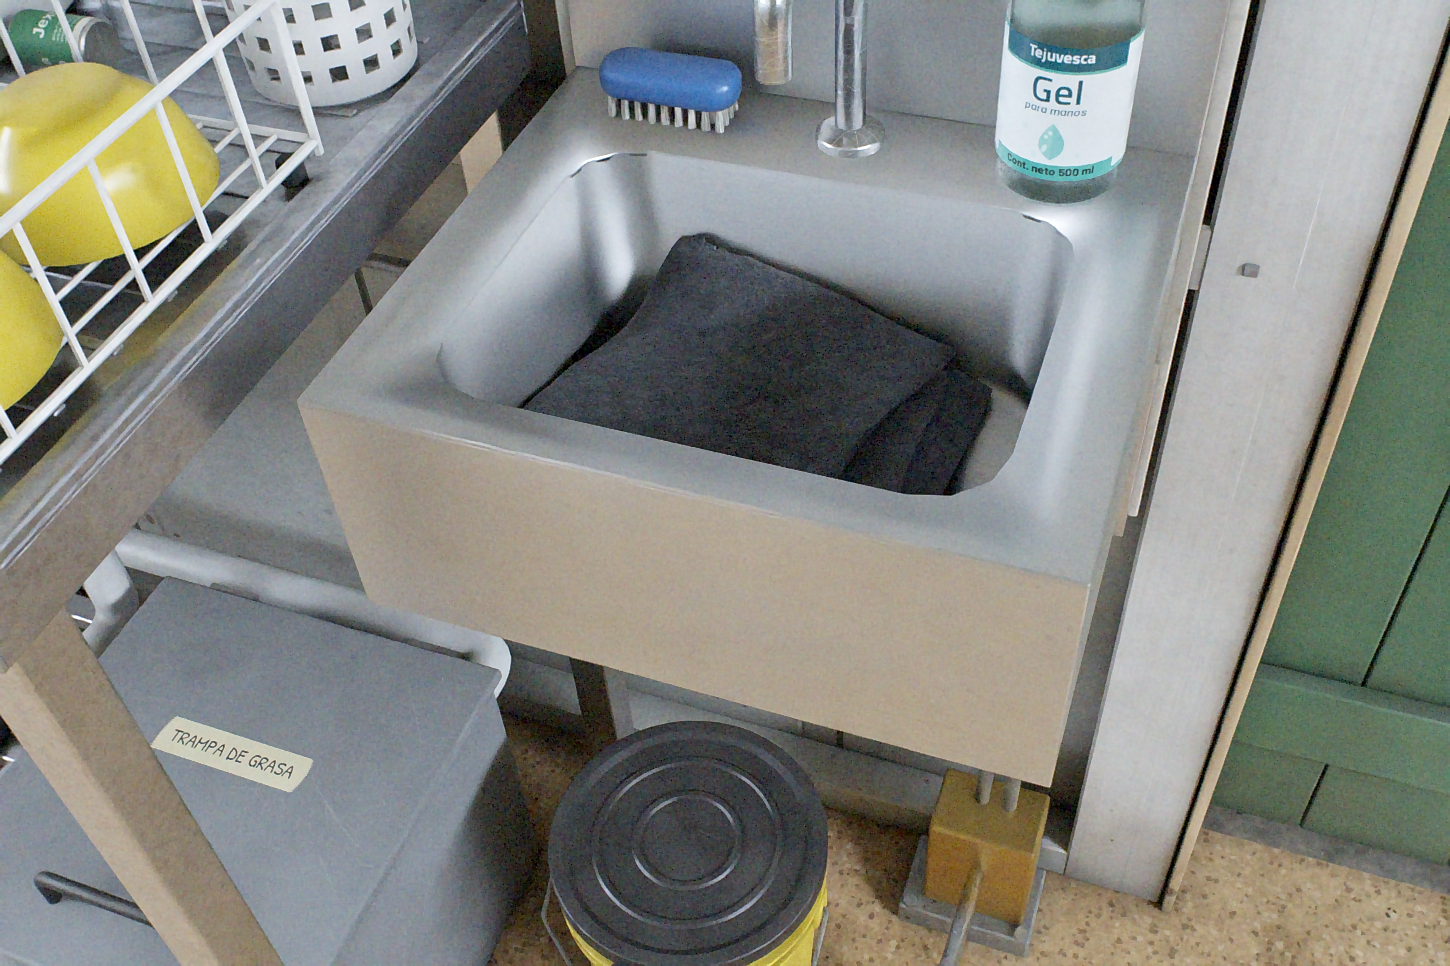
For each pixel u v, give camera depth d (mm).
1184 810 1299
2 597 608
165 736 1247
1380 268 846
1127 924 1409
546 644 798
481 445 692
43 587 630
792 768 1230
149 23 941
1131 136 832
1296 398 942
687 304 882
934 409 851
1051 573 614
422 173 855
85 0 970
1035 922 1416
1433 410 1054
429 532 761
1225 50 782
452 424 701
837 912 1436
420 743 1228
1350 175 820
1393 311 1009
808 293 867
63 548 636
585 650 787
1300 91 796
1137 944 1394
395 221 838
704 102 854
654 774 1238
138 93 728
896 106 874
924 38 836
